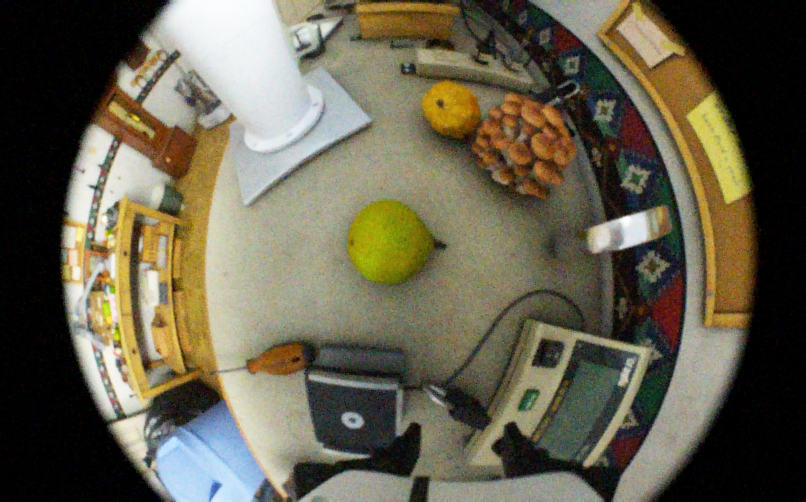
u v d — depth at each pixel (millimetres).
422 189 212
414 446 87
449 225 209
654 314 112
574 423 110
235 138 196
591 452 73
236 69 76
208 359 904
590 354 135
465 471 172
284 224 199
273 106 143
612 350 116
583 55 124
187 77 430
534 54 228
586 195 229
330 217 203
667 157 73
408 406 184
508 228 213
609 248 104
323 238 200
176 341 722
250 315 184
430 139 220
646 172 114
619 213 175
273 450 157
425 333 195
